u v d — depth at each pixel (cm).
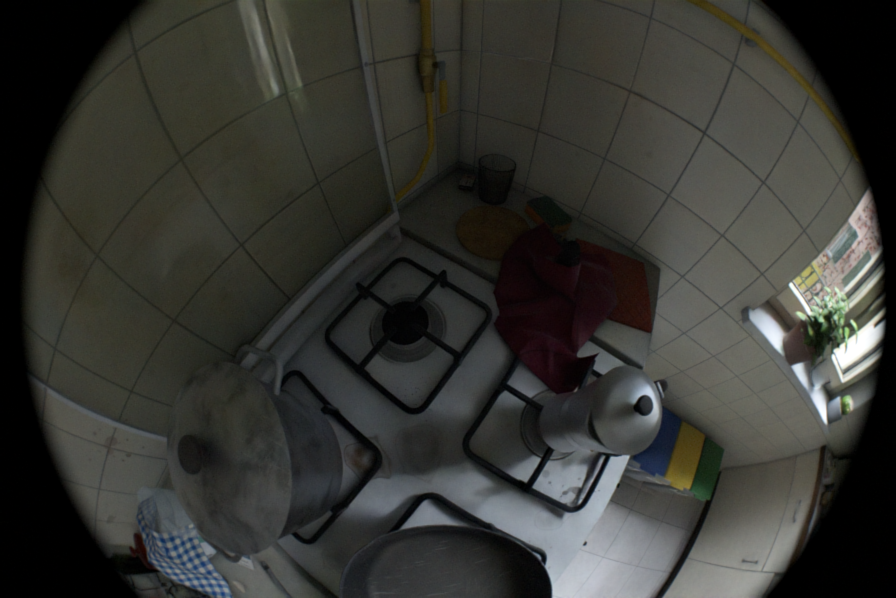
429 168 54.6
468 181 57.6
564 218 48.7
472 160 60.0
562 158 45.4
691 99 19.5
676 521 68.4
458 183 59.5
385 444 31.0
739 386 44.0
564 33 24.4
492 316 41.7
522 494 27.3
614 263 46.0
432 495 26.2
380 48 25.1
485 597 16.1
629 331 38.6
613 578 57.9
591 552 70.5
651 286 43.9
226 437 14.2
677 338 55.3
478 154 57.5
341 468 24.7
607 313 38.3
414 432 32.1
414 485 28.1
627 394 16.7
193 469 10.3
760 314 30.9
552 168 48.7
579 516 24.6
